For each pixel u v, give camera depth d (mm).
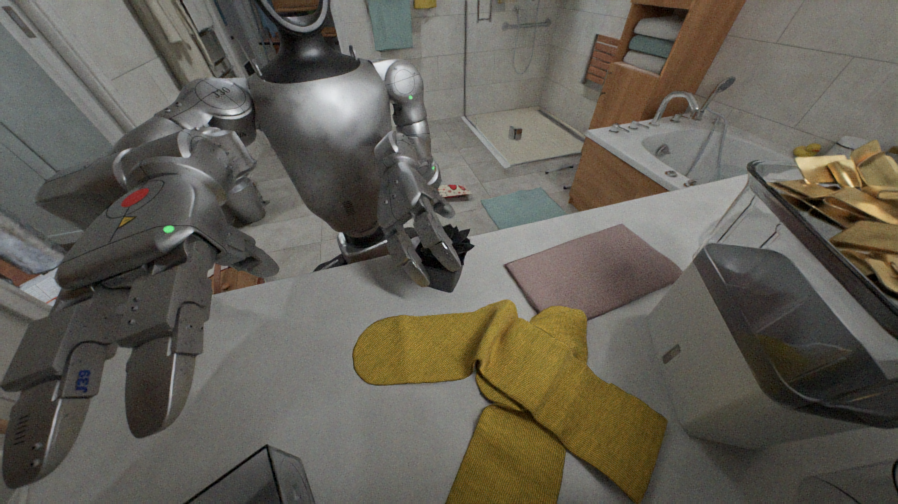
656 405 330
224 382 363
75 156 1440
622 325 403
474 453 300
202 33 1898
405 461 299
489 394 335
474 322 409
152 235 163
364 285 467
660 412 325
